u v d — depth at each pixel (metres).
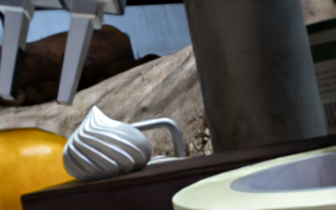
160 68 2.742
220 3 0.478
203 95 0.507
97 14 0.435
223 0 0.477
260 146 0.276
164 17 7.010
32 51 4.382
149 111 2.494
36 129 0.416
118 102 2.754
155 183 0.247
